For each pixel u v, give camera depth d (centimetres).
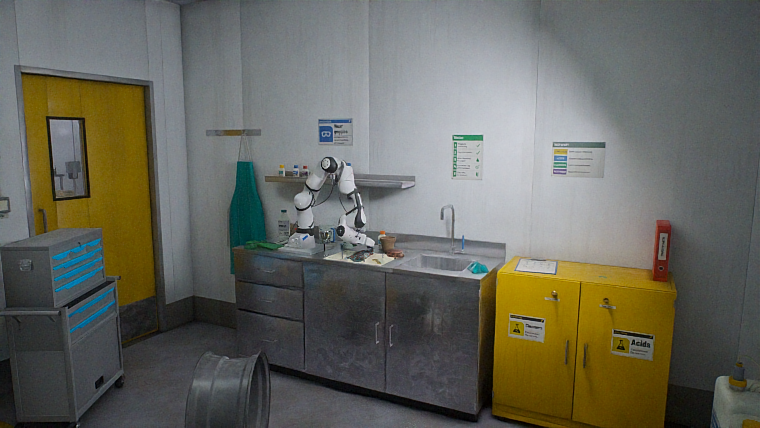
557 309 280.2
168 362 386.5
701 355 293.8
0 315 271.1
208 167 446.1
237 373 252.3
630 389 268.4
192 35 435.5
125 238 413.8
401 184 341.3
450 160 346.9
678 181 288.1
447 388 304.3
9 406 319.8
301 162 401.6
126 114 406.9
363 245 376.2
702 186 283.2
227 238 441.4
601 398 275.6
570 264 311.8
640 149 294.7
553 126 314.6
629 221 302.1
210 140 441.2
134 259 422.7
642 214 298.5
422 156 355.6
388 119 363.6
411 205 364.1
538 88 315.7
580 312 275.0
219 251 452.9
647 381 264.2
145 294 434.7
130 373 367.6
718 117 275.7
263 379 290.6
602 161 304.2
